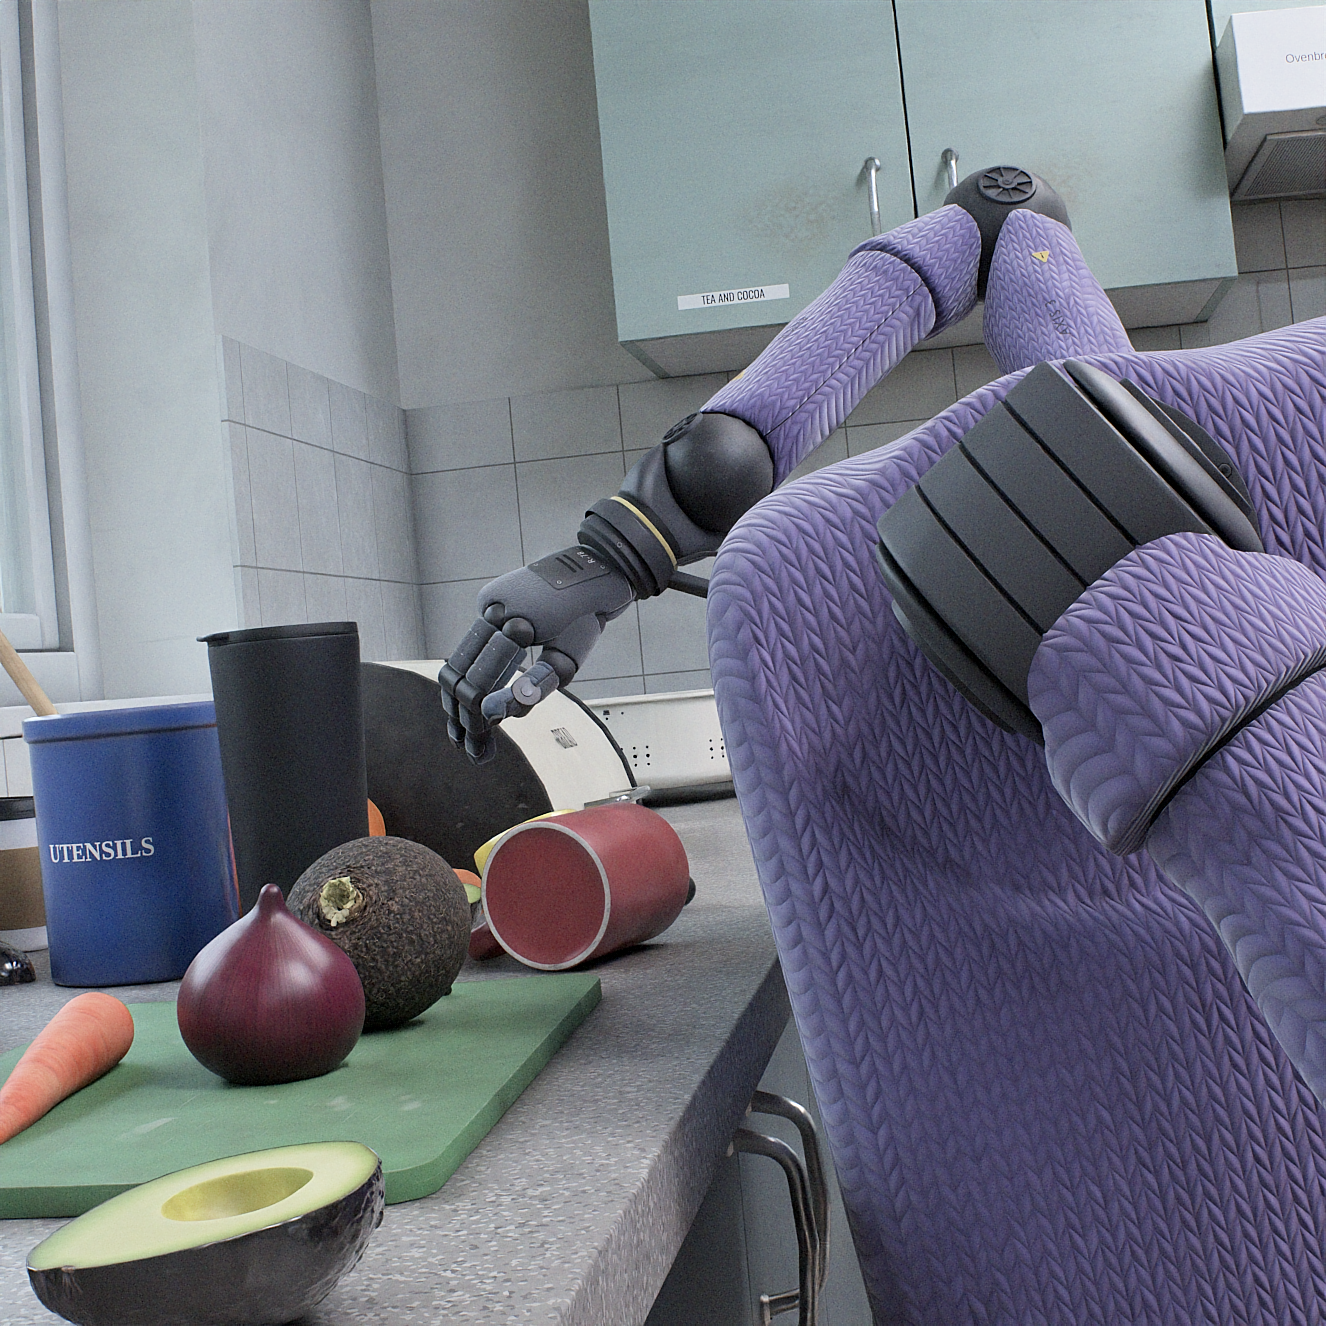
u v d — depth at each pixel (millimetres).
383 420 2601
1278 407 678
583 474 2680
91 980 1151
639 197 2339
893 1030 712
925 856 716
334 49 2536
